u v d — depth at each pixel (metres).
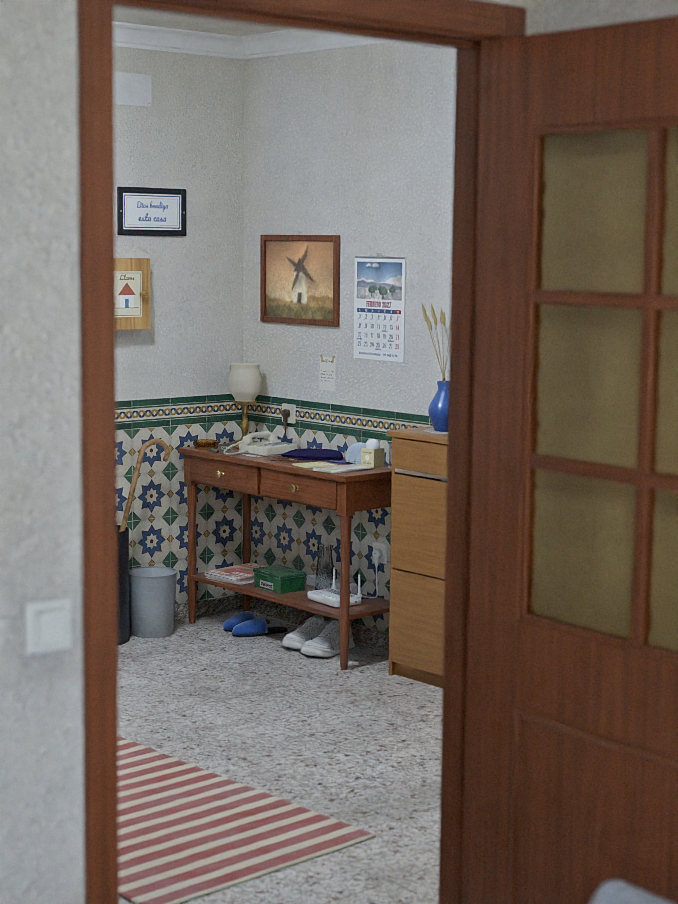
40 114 2.338
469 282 3.021
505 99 2.872
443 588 6.067
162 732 5.573
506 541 2.948
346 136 6.702
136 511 7.031
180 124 6.973
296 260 6.988
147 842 4.525
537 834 2.937
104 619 2.488
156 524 7.108
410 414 6.542
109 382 2.449
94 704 2.492
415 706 5.921
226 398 7.292
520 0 2.970
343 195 6.743
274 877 4.313
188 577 7.133
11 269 2.333
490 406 2.958
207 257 7.141
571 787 2.859
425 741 5.506
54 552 2.430
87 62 2.366
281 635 6.967
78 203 2.392
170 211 6.975
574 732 2.839
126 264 6.772
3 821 2.420
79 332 2.417
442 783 3.195
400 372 6.567
